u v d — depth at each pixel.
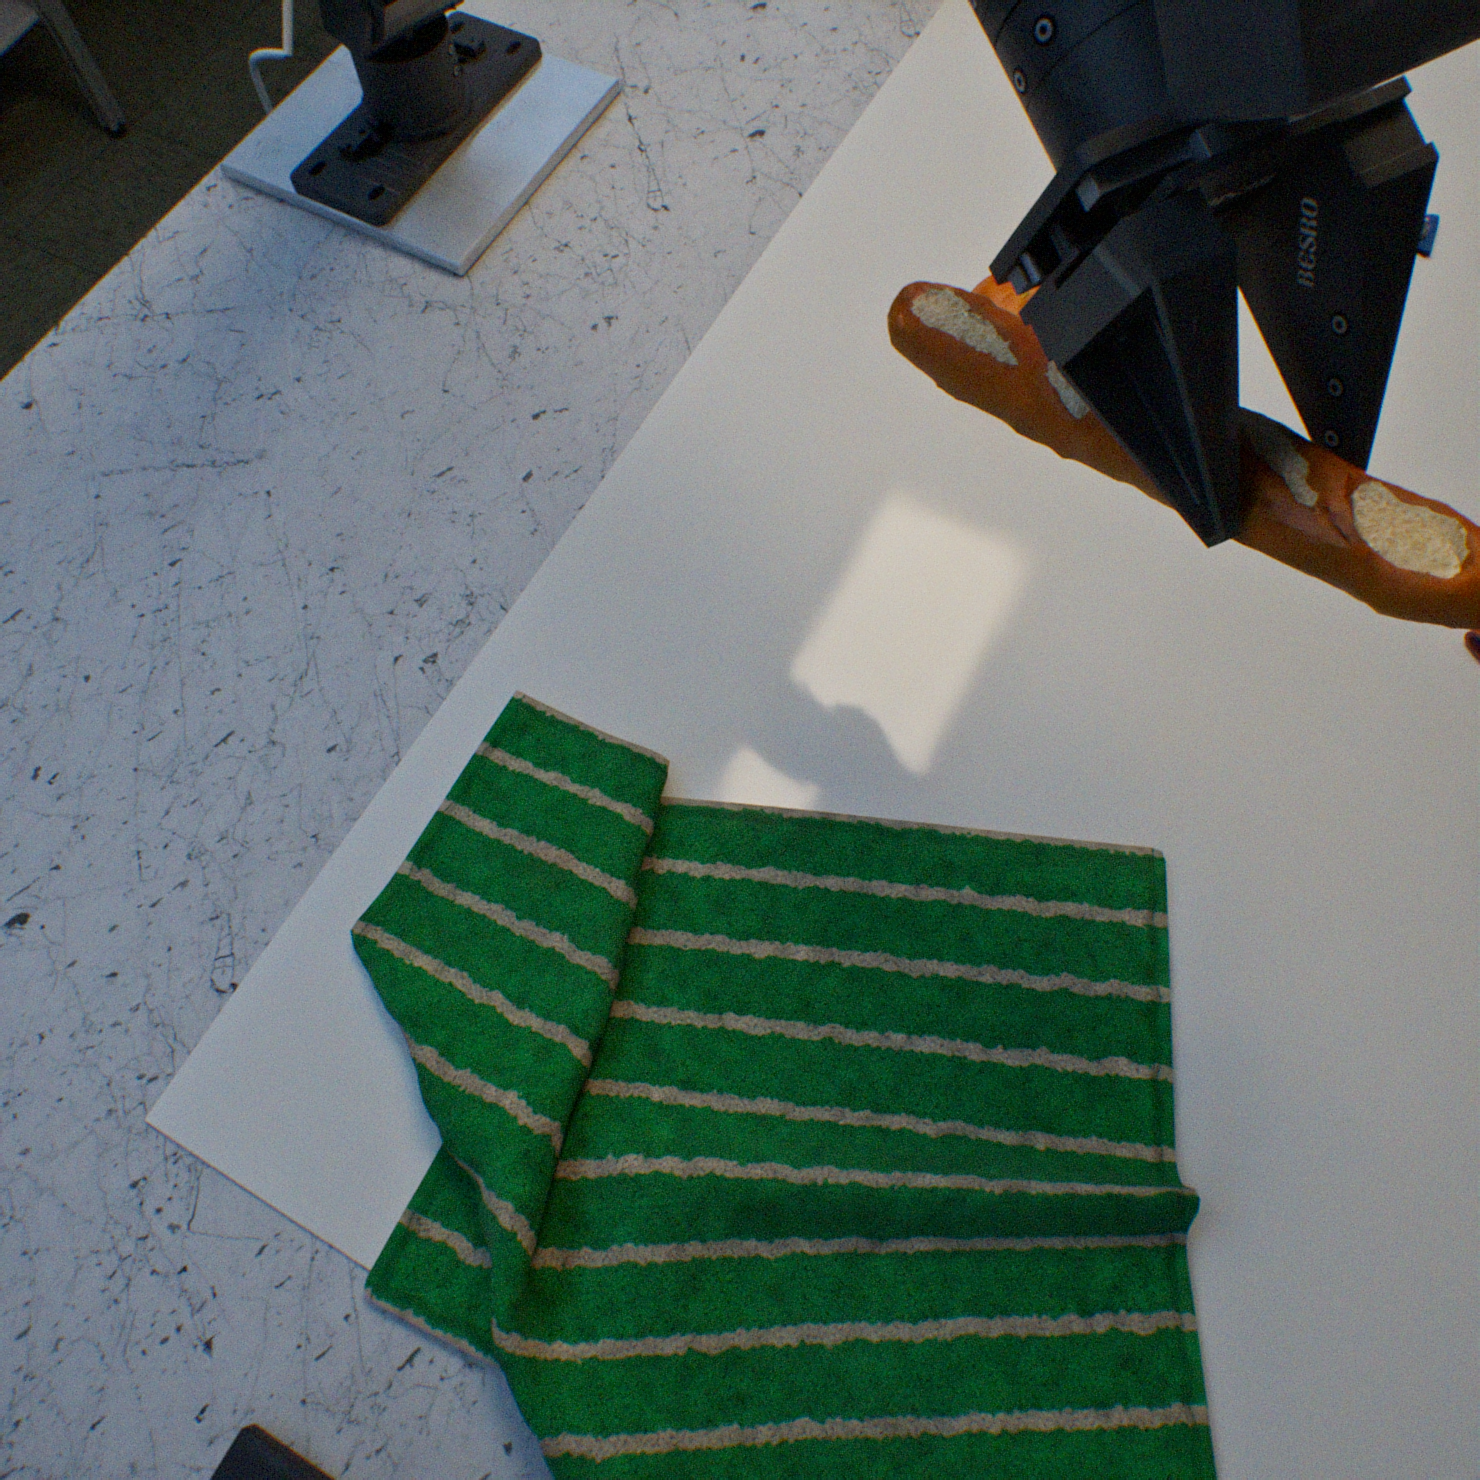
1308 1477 0.461
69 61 1.907
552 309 0.723
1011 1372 0.475
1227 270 0.304
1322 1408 0.471
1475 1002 0.539
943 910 0.556
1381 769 0.588
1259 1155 0.513
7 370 1.823
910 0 0.843
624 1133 0.503
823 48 0.821
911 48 0.818
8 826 0.585
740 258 0.739
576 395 0.695
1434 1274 0.491
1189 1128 0.518
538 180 0.761
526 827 0.564
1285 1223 0.501
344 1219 0.506
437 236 0.734
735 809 0.578
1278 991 0.543
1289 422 0.679
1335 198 0.318
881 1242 0.493
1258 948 0.551
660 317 0.719
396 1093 0.528
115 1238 0.505
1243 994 0.542
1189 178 0.299
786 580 0.638
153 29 2.164
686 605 0.632
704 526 0.653
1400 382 0.691
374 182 0.740
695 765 0.593
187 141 2.034
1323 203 0.323
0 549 0.653
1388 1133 0.516
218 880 0.572
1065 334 0.349
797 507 0.658
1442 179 0.763
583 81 0.793
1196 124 0.303
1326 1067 0.528
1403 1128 0.516
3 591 0.642
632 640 0.623
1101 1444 0.463
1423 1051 0.530
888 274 0.729
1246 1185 0.508
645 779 0.570
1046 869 0.564
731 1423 0.463
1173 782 0.587
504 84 0.780
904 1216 0.485
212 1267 0.500
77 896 0.569
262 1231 0.506
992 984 0.541
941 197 0.757
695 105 0.798
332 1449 0.471
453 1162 0.511
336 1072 0.532
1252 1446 0.466
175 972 0.553
